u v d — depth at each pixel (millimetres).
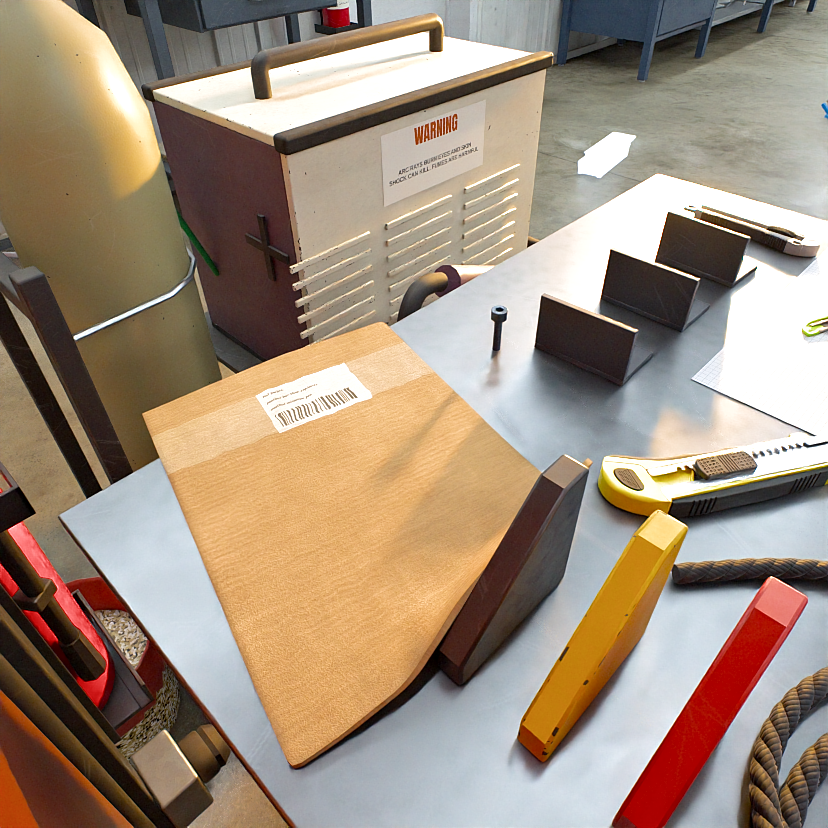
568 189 2908
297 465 428
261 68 778
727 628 338
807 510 396
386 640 328
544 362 514
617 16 4115
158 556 380
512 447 436
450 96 822
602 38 4877
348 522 391
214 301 1036
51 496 1573
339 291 851
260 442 446
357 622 339
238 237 868
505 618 316
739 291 589
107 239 663
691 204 732
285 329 902
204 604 355
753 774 273
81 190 625
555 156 3218
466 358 520
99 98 605
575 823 272
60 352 624
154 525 397
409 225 890
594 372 500
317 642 332
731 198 742
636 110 3743
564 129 3519
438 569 361
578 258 642
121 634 1105
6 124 581
